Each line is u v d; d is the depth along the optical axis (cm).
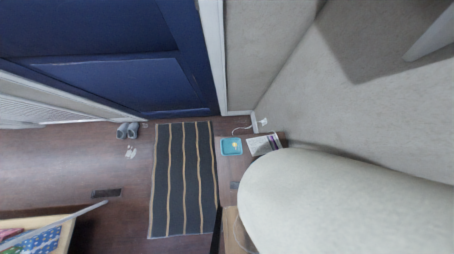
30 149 110.0
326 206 8.8
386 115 20.4
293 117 48.2
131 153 109.6
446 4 14.1
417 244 5.3
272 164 18.2
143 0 26.0
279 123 61.4
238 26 33.1
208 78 56.5
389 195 7.6
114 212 93.7
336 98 29.0
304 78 39.3
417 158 17.6
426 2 15.4
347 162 13.5
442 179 15.7
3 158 107.0
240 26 33.1
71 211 93.7
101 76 50.1
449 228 5.3
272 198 12.9
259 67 51.1
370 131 23.0
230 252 63.6
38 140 113.0
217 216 47.9
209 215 93.2
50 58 39.8
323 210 8.6
